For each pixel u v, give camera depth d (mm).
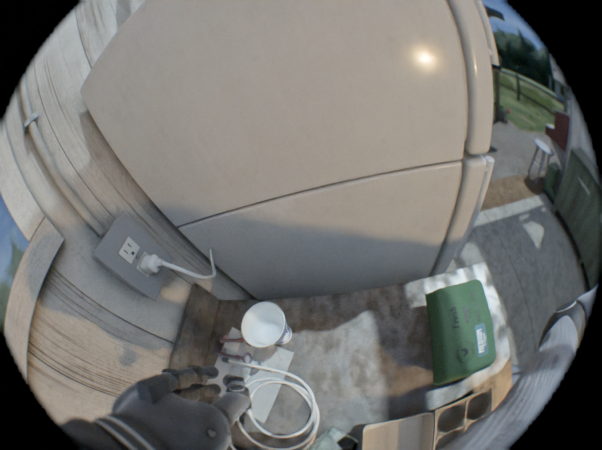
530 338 340
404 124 184
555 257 430
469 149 186
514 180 1069
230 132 212
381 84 155
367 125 193
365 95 167
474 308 174
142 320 248
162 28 98
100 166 211
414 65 128
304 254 388
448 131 174
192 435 59
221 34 121
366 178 251
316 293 530
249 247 385
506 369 103
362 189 262
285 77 162
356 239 343
